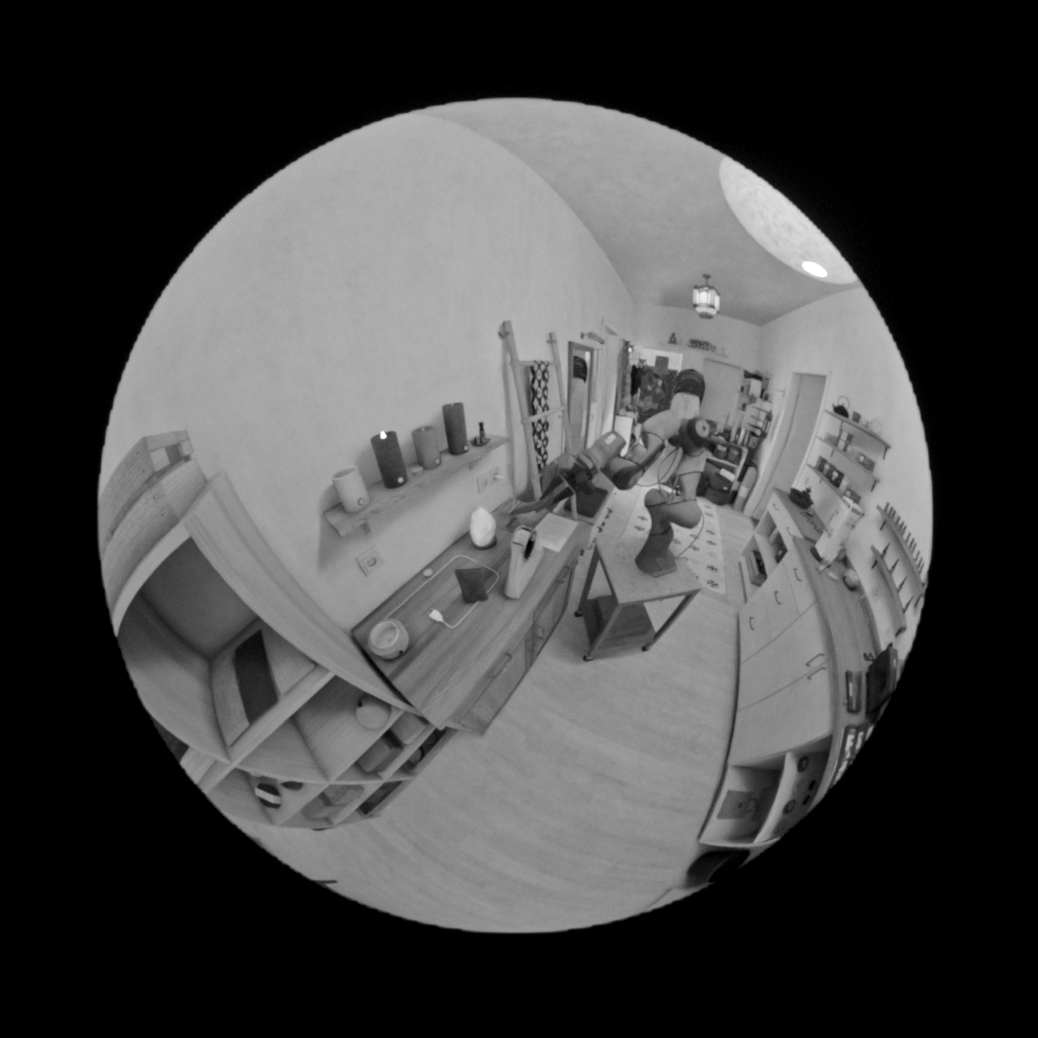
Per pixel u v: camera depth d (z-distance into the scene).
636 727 0.929
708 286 1.276
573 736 0.949
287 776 0.177
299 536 0.480
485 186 0.381
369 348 0.480
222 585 0.285
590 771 0.770
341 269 0.300
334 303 0.342
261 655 0.283
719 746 0.671
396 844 0.359
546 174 0.452
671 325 2.844
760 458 2.208
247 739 0.135
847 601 0.404
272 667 0.268
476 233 0.517
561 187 0.568
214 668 0.212
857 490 0.520
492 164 0.299
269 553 0.368
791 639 0.627
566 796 0.670
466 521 1.105
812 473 1.084
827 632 0.385
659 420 0.743
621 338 2.653
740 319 2.010
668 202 0.458
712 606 1.499
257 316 0.207
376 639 0.605
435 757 0.851
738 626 1.288
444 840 0.443
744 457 2.281
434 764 0.816
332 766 0.325
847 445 0.570
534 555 0.851
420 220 0.351
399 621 0.708
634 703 1.051
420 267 0.460
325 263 0.259
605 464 0.749
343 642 0.509
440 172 0.239
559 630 1.533
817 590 0.546
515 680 1.050
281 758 0.214
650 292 2.256
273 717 0.200
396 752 0.580
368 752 0.509
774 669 0.651
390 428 0.636
